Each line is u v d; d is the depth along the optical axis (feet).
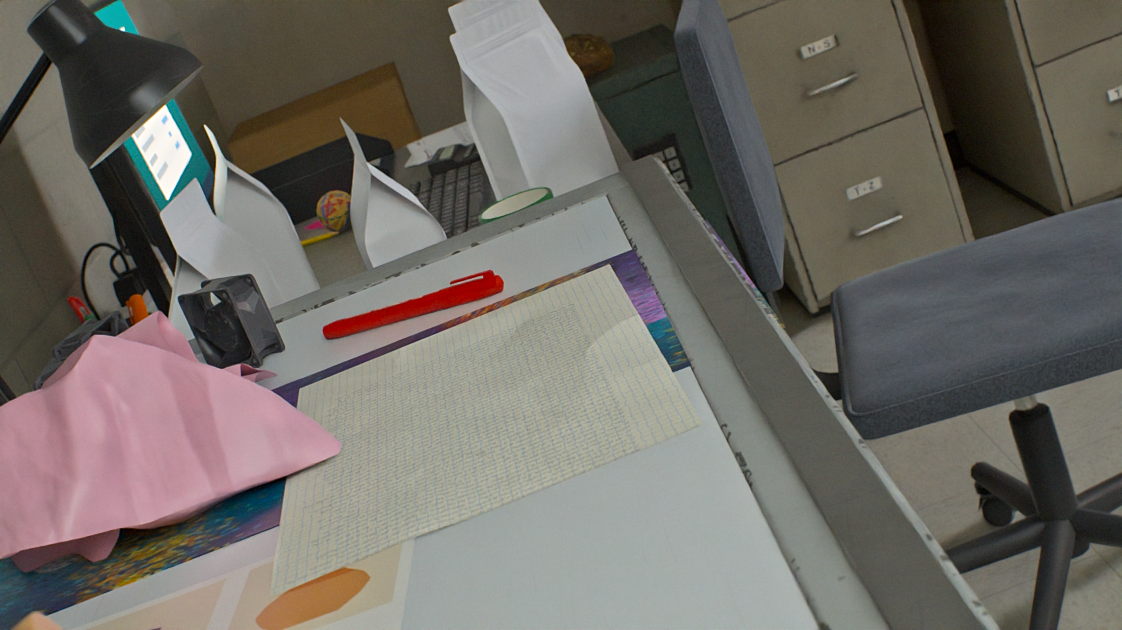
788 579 1.827
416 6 12.429
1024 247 6.733
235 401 2.752
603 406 2.538
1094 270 6.258
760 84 10.540
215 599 2.387
